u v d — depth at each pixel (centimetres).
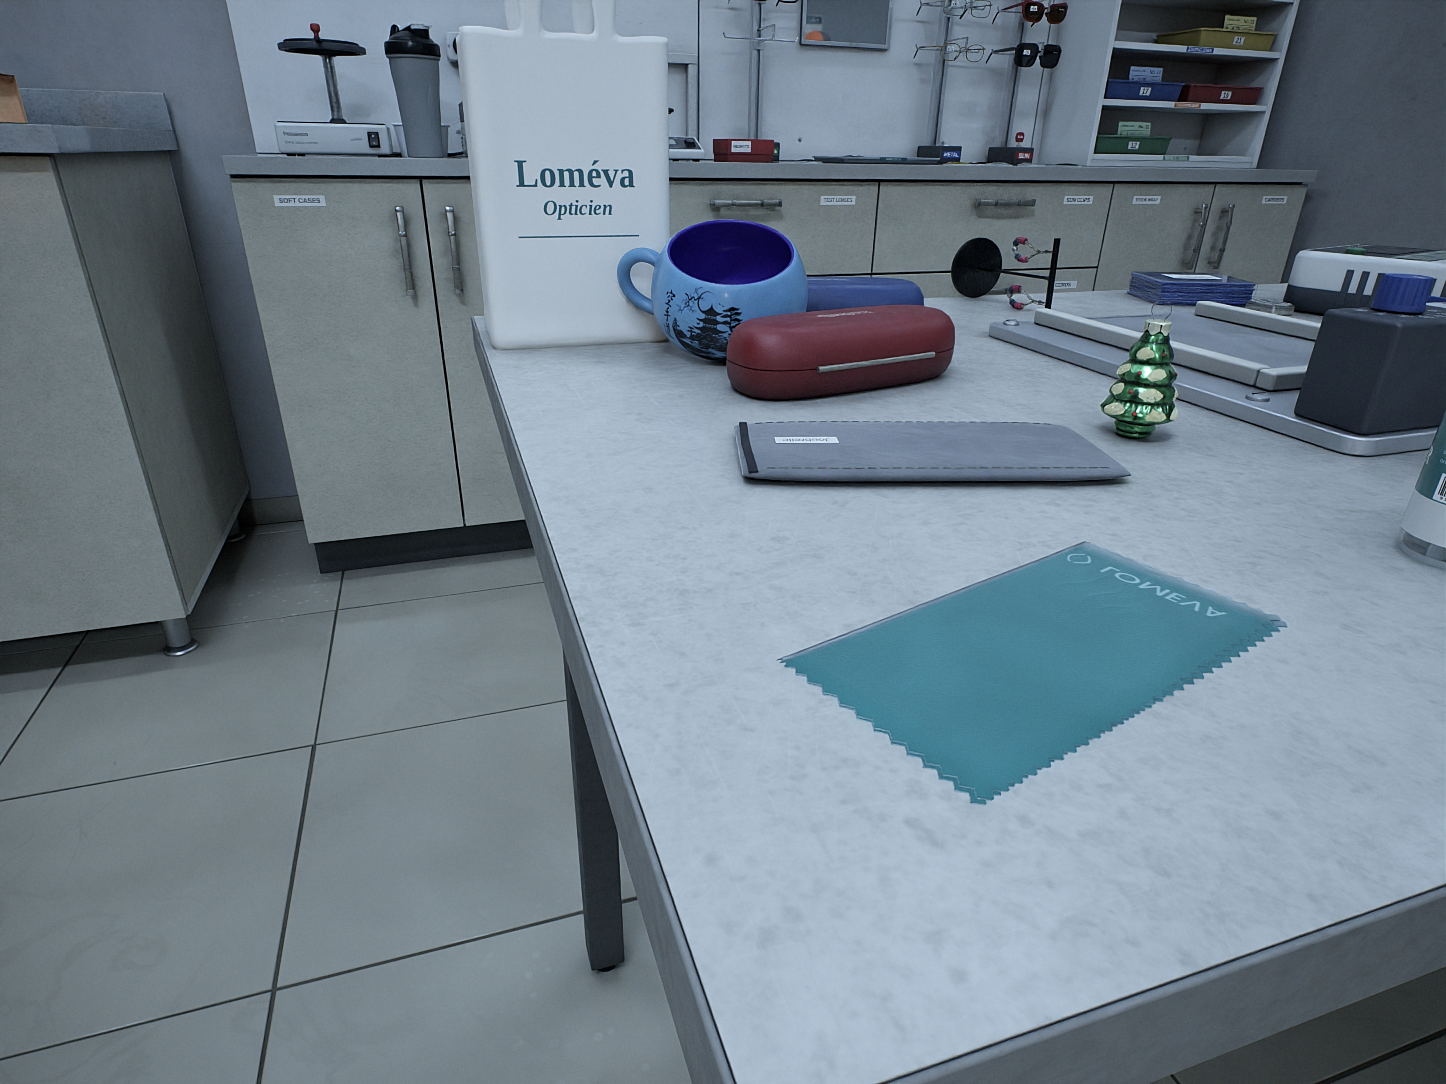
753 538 31.8
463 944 102.1
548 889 109.8
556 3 185.0
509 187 56.3
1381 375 40.3
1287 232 229.9
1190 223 218.4
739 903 16.4
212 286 188.6
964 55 204.3
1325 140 226.9
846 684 22.9
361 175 156.7
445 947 101.8
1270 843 18.1
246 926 103.8
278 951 100.9
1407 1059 90.9
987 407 48.9
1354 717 22.2
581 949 101.7
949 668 23.7
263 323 159.7
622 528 32.5
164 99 170.5
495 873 112.1
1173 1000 15.0
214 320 191.4
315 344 164.0
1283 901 16.7
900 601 27.6
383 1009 94.2
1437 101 201.1
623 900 108.6
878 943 15.6
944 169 189.2
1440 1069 90.0
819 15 202.1
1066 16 220.5
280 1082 86.7
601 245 59.7
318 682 151.0
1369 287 75.5
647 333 63.2
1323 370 42.9
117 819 119.8
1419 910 16.8
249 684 150.1
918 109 220.5
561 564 29.6
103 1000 94.6
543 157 56.2
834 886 16.8
